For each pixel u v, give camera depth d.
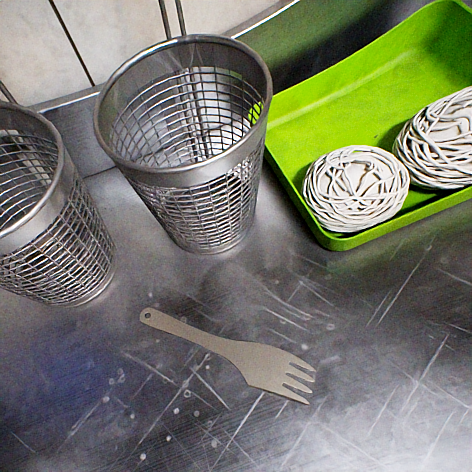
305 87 0.374
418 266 0.293
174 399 0.278
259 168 0.266
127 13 0.311
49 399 0.295
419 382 0.255
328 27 0.364
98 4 0.303
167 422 0.271
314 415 0.256
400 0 0.379
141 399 0.282
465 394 0.248
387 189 0.288
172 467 0.257
